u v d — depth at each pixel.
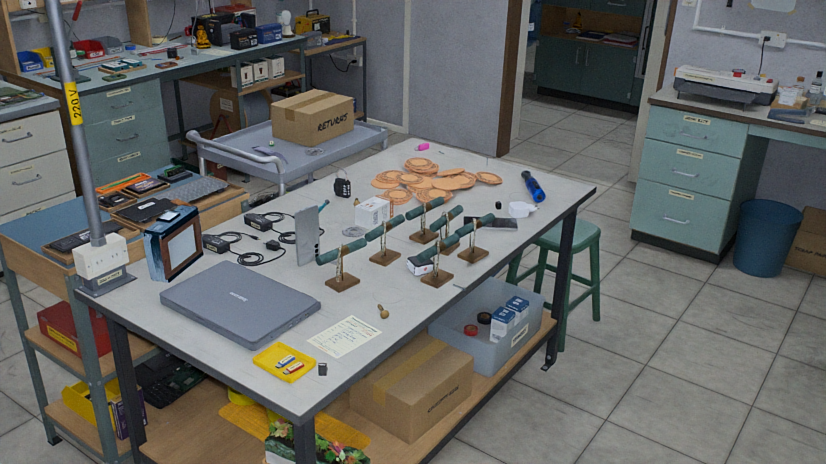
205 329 1.760
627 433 2.557
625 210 4.187
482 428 2.563
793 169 3.832
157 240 1.884
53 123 3.316
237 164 2.571
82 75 3.542
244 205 2.352
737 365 2.917
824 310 3.292
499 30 4.544
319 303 1.848
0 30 3.510
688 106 3.370
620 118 5.679
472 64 4.745
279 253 2.101
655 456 2.461
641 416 2.637
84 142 1.753
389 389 2.171
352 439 2.194
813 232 3.839
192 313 1.778
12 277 2.187
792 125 3.142
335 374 1.618
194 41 4.251
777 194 3.924
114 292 1.897
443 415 2.281
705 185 3.465
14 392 2.677
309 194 2.468
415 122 5.189
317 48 4.698
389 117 5.312
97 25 4.051
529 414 2.633
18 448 2.429
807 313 3.267
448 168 2.701
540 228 2.280
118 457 2.224
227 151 2.484
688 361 2.934
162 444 2.161
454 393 2.292
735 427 2.596
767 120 3.194
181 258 1.984
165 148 3.841
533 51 7.588
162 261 1.910
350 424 2.254
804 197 3.850
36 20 3.773
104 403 2.122
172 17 4.426
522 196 2.492
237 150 2.462
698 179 3.475
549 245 2.854
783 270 3.608
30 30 3.763
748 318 3.221
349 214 2.338
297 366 1.621
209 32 4.159
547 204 2.439
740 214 3.527
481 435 2.532
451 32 4.752
